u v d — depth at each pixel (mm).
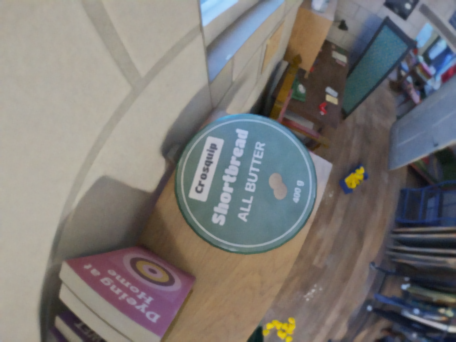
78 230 156
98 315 102
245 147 240
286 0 433
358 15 1203
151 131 223
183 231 290
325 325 1728
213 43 342
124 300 121
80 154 128
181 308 193
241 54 371
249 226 216
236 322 251
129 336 97
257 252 210
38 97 68
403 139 1974
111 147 166
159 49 154
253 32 356
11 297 57
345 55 1692
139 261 217
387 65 1265
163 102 215
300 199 224
